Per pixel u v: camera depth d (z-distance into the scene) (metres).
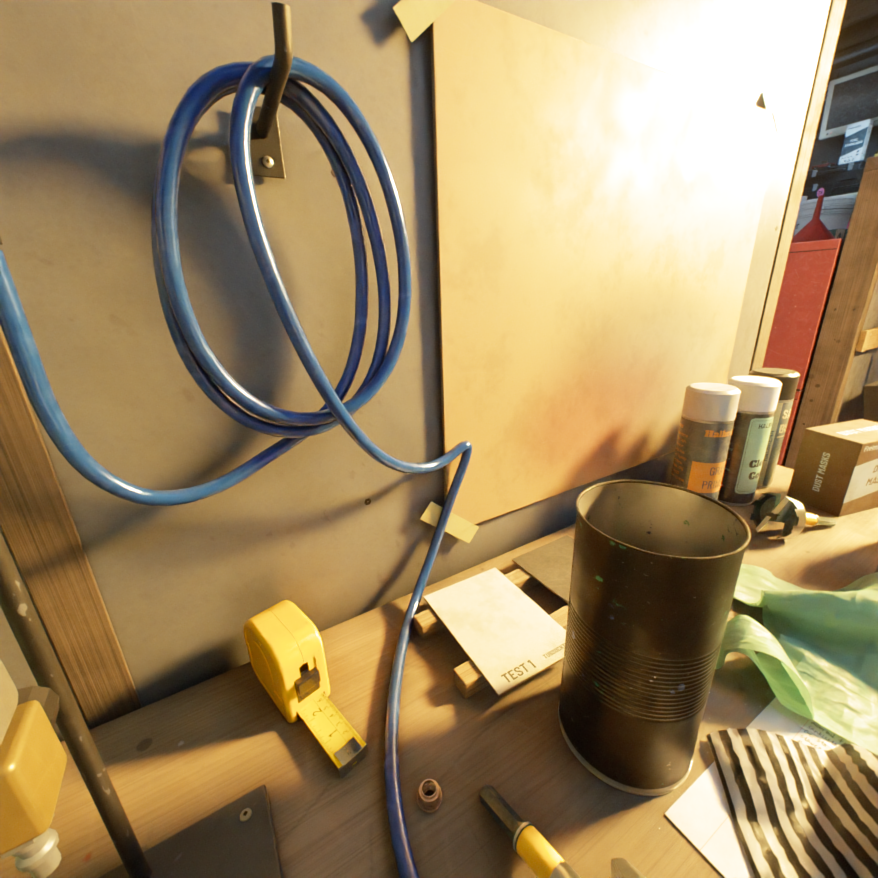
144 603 0.361
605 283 0.534
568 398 0.557
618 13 0.446
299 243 0.347
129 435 0.322
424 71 0.361
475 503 0.520
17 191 0.258
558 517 0.632
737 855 0.261
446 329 0.431
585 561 0.273
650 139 0.507
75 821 0.291
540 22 0.404
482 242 0.425
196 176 0.300
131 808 0.297
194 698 0.378
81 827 0.287
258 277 0.338
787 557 0.541
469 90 0.376
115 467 0.323
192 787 0.309
